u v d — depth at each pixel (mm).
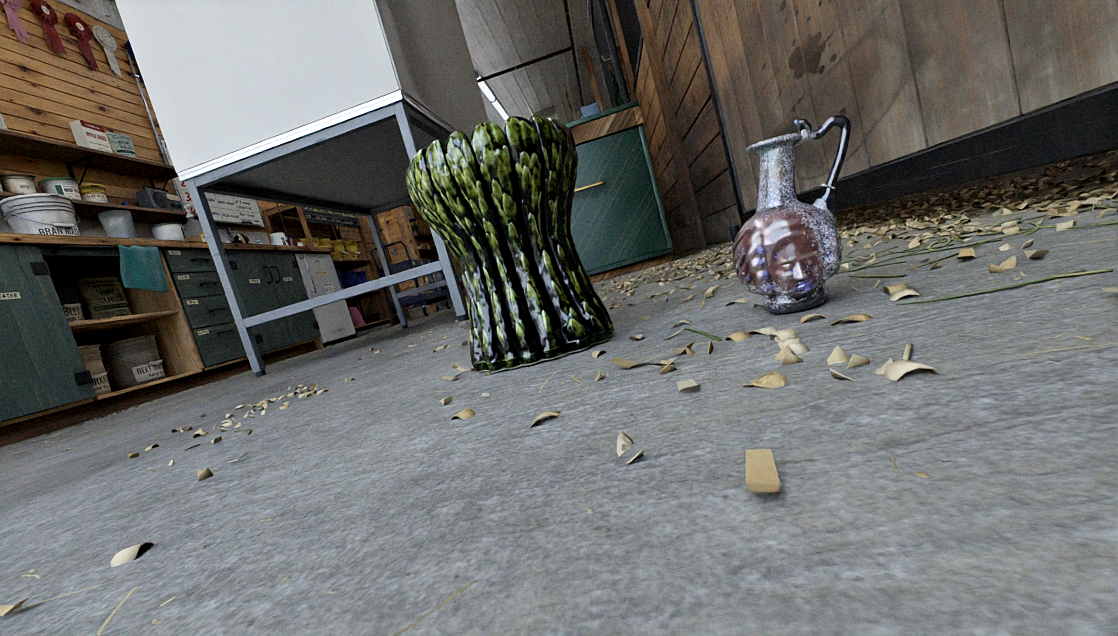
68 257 2758
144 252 2862
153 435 740
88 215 3261
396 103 1656
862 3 697
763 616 88
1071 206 439
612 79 3886
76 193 3065
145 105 3965
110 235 3426
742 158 1399
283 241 4667
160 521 260
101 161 3358
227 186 1960
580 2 7262
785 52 968
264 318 1848
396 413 375
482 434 253
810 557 99
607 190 1771
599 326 422
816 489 122
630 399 241
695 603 96
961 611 78
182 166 1787
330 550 166
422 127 1850
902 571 89
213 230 1836
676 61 2242
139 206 3707
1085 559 81
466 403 339
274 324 3882
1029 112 489
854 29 731
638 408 224
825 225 314
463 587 123
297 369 1592
